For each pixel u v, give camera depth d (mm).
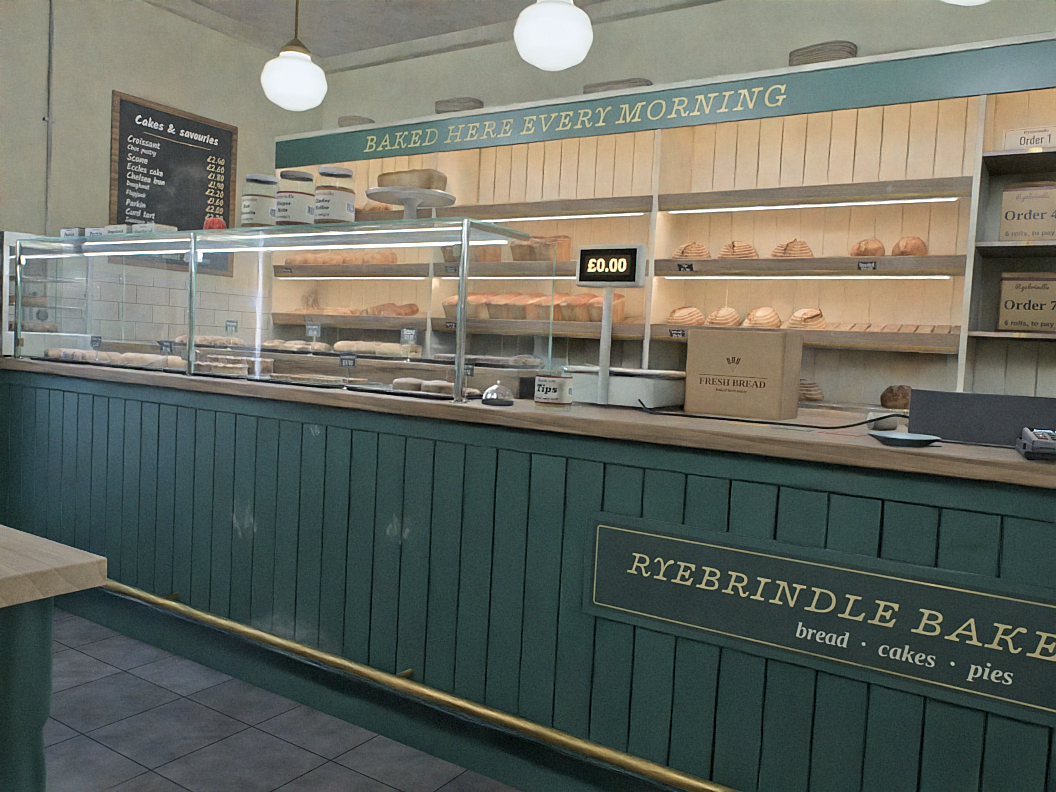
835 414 3339
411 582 2195
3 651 995
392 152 4725
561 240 4269
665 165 3909
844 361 3792
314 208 2525
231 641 2590
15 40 3953
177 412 2726
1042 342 3378
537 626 1985
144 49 4495
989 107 3260
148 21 4503
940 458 1484
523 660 2008
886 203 3684
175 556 2742
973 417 1708
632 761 1760
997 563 1466
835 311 3809
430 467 2153
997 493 1458
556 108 4141
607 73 4436
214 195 4911
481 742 2076
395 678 2120
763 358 2101
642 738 1842
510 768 2030
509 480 2021
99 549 2981
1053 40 3016
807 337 3513
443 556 2135
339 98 5498
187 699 2421
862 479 1578
